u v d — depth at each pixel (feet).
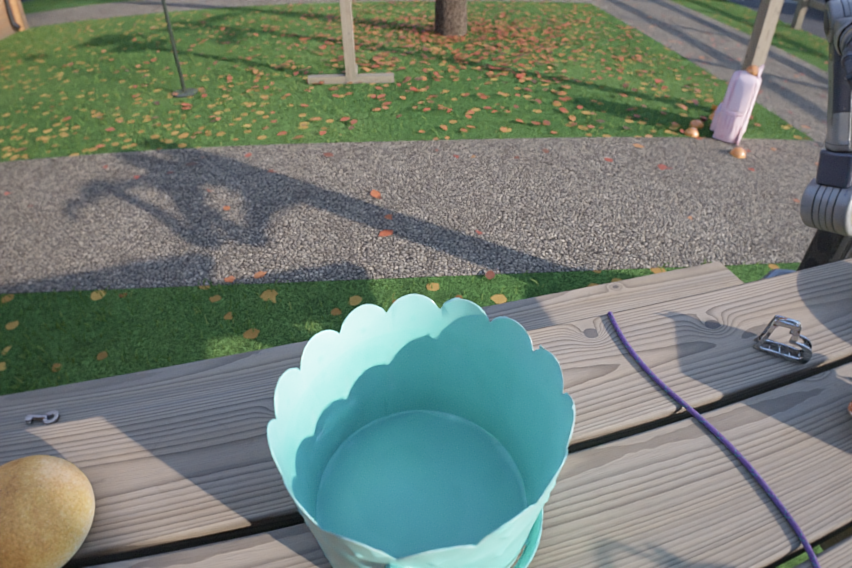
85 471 1.301
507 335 1.230
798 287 1.956
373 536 1.185
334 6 19.320
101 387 2.762
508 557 1.014
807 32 18.475
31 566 1.005
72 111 10.503
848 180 2.471
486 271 6.011
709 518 1.224
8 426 2.517
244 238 6.525
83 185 7.721
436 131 9.354
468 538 1.185
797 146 9.215
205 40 14.954
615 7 20.116
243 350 4.979
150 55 14.036
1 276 5.865
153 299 5.568
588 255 6.283
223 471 1.324
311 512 1.165
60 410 2.623
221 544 1.171
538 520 1.189
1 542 0.982
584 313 3.295
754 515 1.223
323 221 6.861
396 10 18.569
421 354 1.371
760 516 1.220
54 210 7.118
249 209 7.100
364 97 10.806
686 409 1.487
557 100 10.767
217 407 1.490
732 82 8.757
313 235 6.590
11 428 2.509
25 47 16.140
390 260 6.170
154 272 5.949
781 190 7.755
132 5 21.527
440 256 6.244
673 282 3.557
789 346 1.667
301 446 1.168
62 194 7.501
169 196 7.401
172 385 2.791
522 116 9.992
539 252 6.326
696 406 1.526
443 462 1.348
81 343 5.006
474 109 10.273
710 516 1.228
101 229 6.698
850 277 2.011
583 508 1.256
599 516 1.238
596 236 6.621
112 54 14.381
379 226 6.773
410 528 1.202
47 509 1.060
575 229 6.750
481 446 1.393
